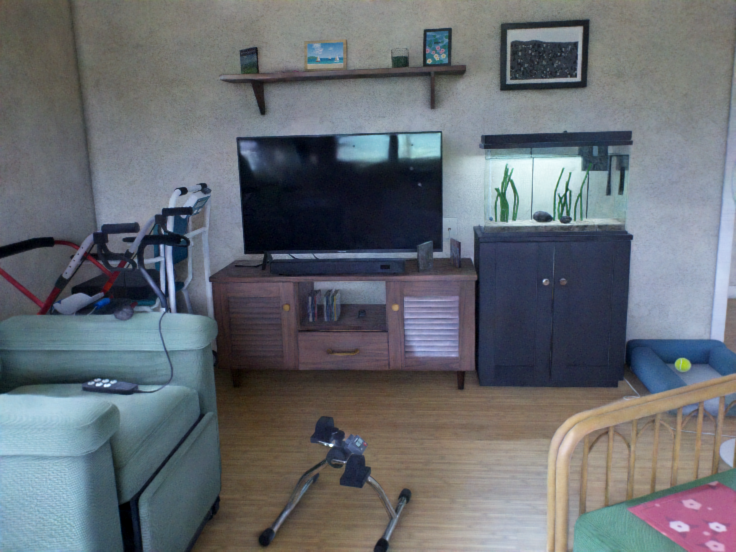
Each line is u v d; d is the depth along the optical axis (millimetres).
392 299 2900
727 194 3081
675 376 2731
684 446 2417
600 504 2059
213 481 1860
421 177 2994
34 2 2912
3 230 2686
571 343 2921
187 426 1779
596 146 2979
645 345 3136
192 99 3248
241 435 2614
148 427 1605
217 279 2952
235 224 3362
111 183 3381
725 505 1302
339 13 3095
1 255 2349
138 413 1655
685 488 1370
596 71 3037
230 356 3033
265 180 3068
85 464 1276
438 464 2337
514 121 3120
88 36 3233
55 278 3054
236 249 3390
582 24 2977
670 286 3212
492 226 2855
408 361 2954
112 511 1370
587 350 2921
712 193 3101
